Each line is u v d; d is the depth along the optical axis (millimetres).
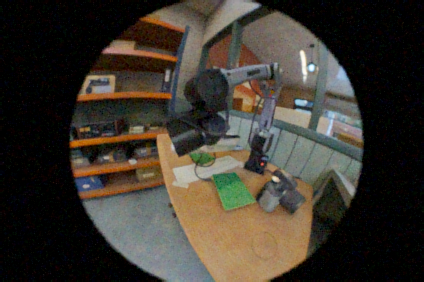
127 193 756
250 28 838
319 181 258
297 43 758
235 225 152
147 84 843
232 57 593
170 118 127
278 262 66
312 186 285
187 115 126
